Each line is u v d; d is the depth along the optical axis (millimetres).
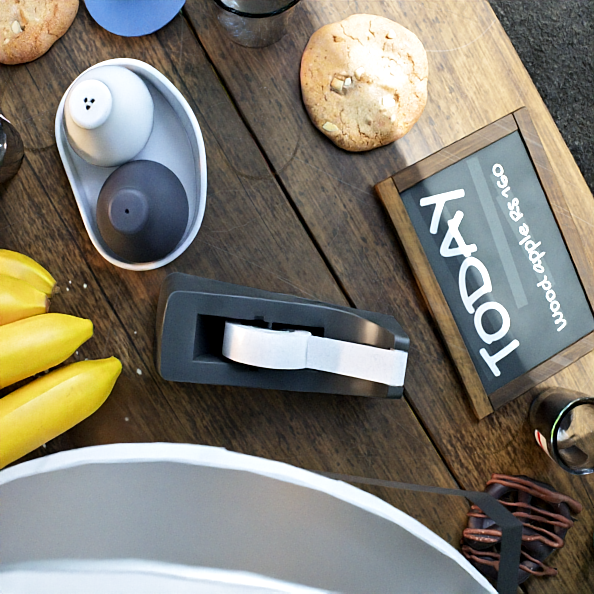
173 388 517
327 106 514
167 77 504
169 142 503
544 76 1491
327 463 539
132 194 419
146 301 510
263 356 463
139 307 509
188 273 514
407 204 532
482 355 548
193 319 460
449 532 559
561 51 1495
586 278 556
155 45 501
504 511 75
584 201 563
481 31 542
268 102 518
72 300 500
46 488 52
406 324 544
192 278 483
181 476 55
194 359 467
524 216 548
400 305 542
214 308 467
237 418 526
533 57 1485
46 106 489
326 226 530
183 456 60
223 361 477
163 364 452
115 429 510
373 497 66
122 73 454
